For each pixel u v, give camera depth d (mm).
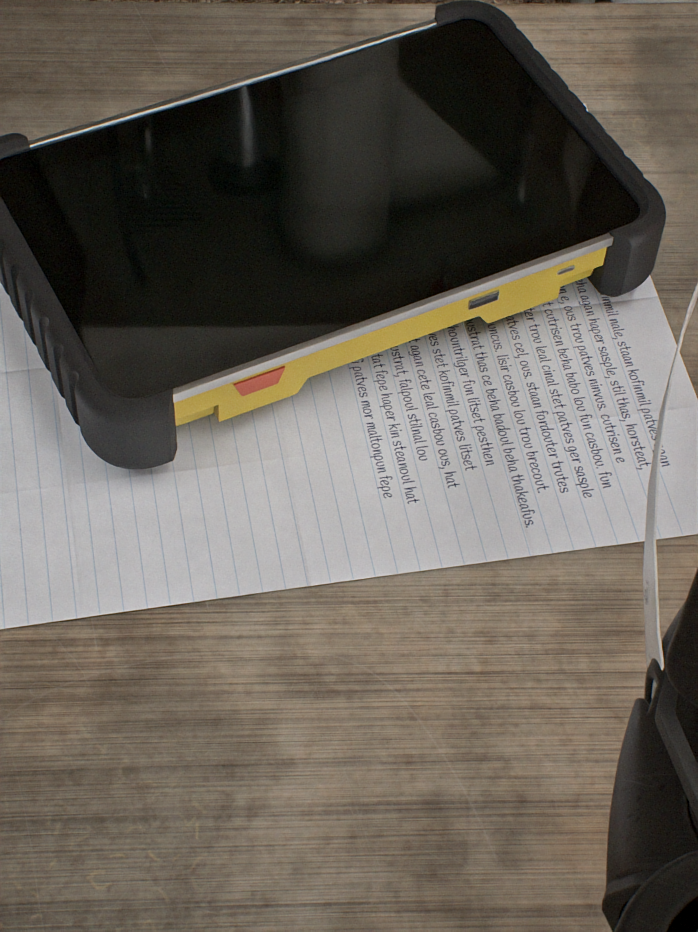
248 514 582
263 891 505
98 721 535
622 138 699
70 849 511
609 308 643
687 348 634
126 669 547
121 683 544
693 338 637
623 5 747
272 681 546
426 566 573
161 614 559
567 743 537
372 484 592
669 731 324
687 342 636
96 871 507
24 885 504
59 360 580
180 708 539
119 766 527
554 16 741
